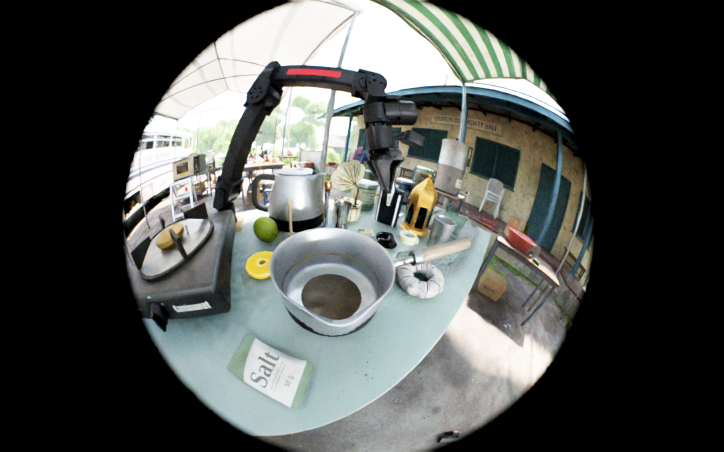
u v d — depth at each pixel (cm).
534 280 116.2
